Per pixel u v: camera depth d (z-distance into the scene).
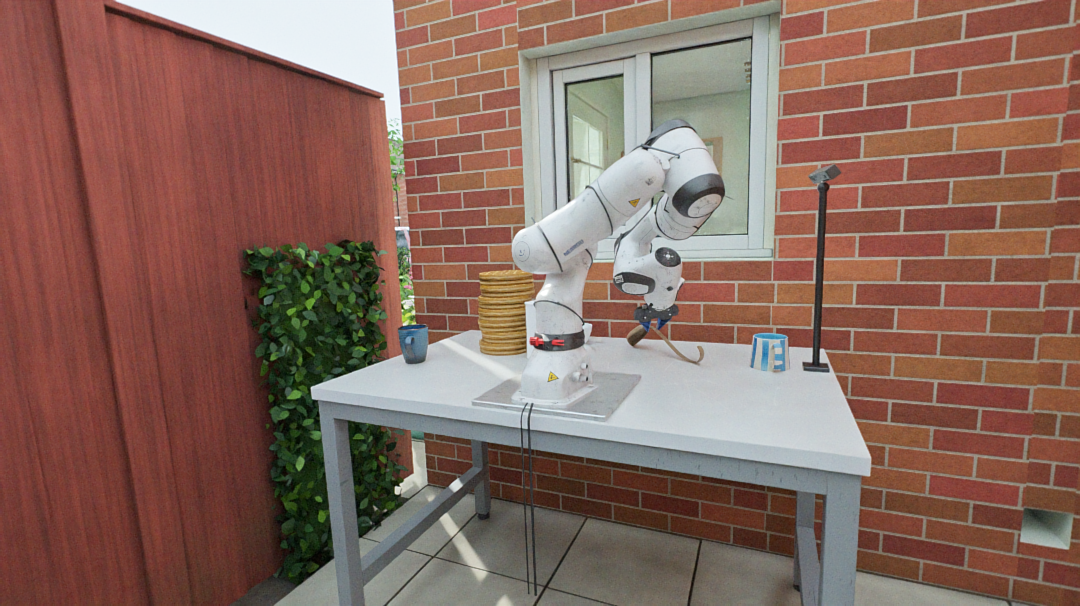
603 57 1.901
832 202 1.589
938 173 1.473
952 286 1.498
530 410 1.053
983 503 1.546
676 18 1.691
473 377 1.381
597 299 1.946
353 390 1.304
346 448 1.388
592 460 2.055
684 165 0.990
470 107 2.042
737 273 1.731
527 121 2.016
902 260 1.538
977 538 1.566
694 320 1.812
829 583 0.890
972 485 1.551
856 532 0.860
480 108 2.025
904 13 1.450
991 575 1.565
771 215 1.753
